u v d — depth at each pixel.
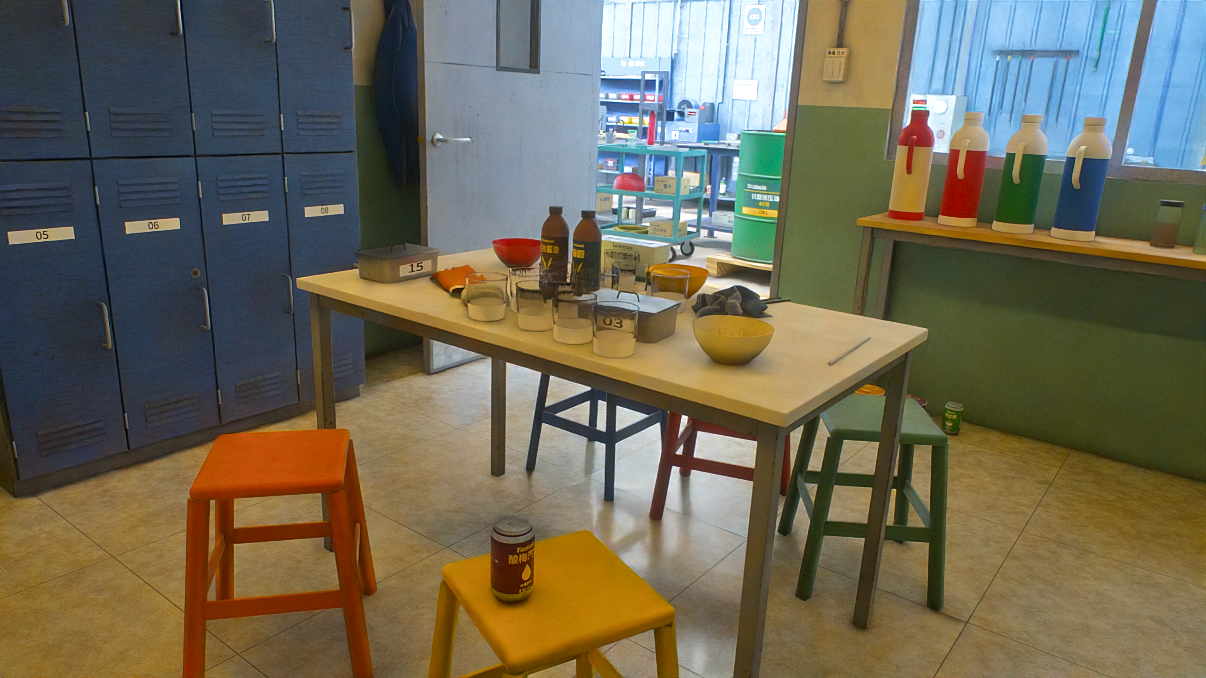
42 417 2.395
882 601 2.105
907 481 2.303
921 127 3.041
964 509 2.615
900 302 3.423
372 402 3.289
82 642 1.822
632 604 1.272
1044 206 3.031
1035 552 2.375
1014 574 2.256
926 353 3.400
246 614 1.656
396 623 1.934
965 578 2.226
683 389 1.382
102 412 2.524
